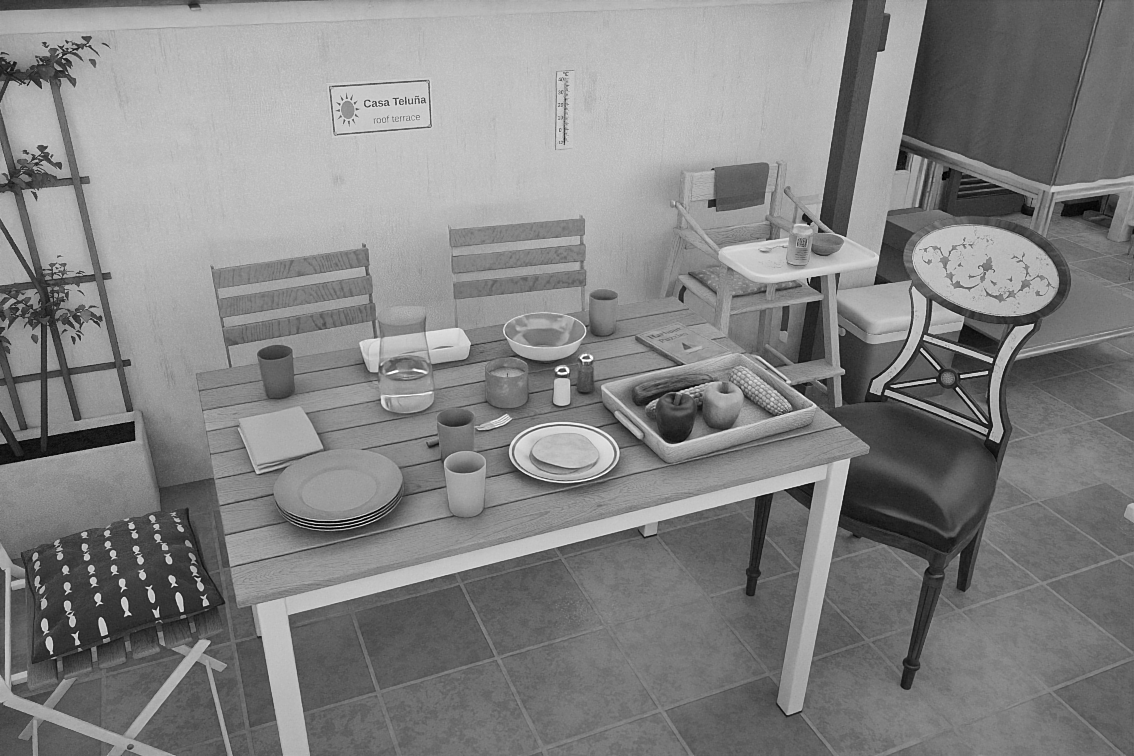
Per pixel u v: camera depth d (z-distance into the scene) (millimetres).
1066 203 5419
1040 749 2138
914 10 3279
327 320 2528
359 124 2709
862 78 2914
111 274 2631
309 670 2312
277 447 1786
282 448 1785
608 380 2088
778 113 3249
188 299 2745
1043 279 2226
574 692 2264
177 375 2833
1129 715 2229
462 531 1606
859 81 2915
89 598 1731
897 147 3520
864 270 3731
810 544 1990
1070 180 3109
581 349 2220
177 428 2908
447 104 2787
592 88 2942
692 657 2371
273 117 2613
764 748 2128
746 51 3095
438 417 1760
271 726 2161
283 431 1840
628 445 1855
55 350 2663
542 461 1773
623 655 2373
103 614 1711
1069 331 3555
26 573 1857
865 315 3345
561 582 2611
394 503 1630
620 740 2141
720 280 2853
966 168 3446
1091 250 5000
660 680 2302
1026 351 3450
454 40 2712
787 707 2193
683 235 3014
